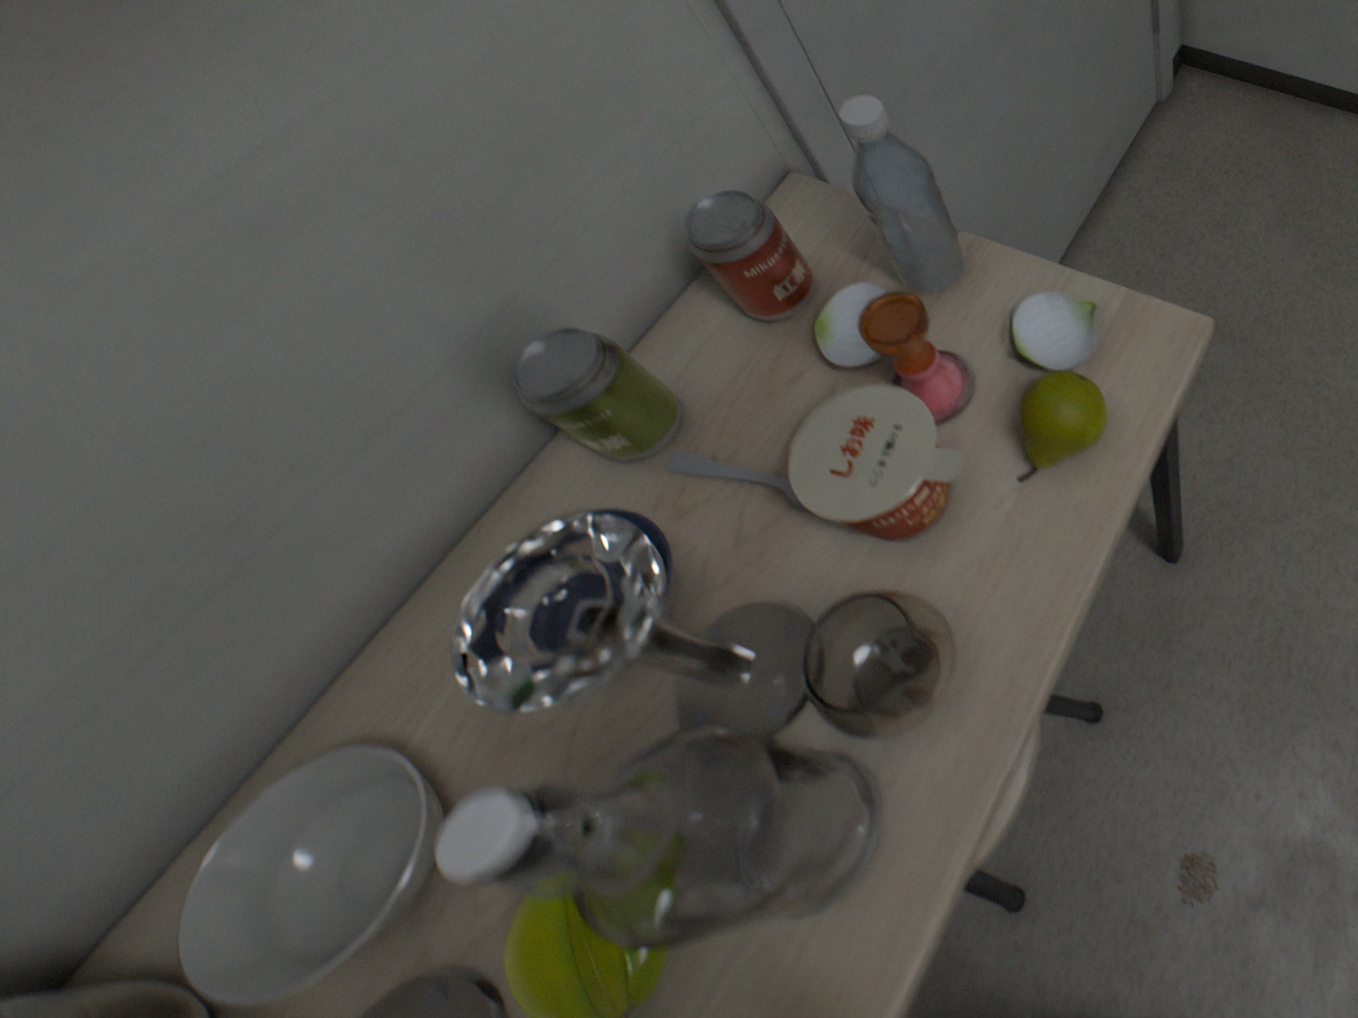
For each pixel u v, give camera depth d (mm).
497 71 564
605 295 698
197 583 497
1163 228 1715
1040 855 1121
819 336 721
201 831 536
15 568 424
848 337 744
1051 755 1187
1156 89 1886
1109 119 1666
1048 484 676
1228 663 1259
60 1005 424
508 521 650
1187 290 1632
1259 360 1549
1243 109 1911
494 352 624
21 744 446
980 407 712
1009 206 1366
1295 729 1212
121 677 477
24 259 394
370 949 505
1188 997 1043
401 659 594
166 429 462
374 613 601
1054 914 1087
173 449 467
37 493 422
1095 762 1183
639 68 662
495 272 606
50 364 413
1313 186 1787
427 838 493
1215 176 1796
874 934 514
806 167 880
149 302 439
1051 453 656
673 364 729
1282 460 1441
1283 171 1808
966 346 745
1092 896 1098
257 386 494
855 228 815
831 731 575
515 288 623
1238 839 1136
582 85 623
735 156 784
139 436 452
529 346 601
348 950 457
